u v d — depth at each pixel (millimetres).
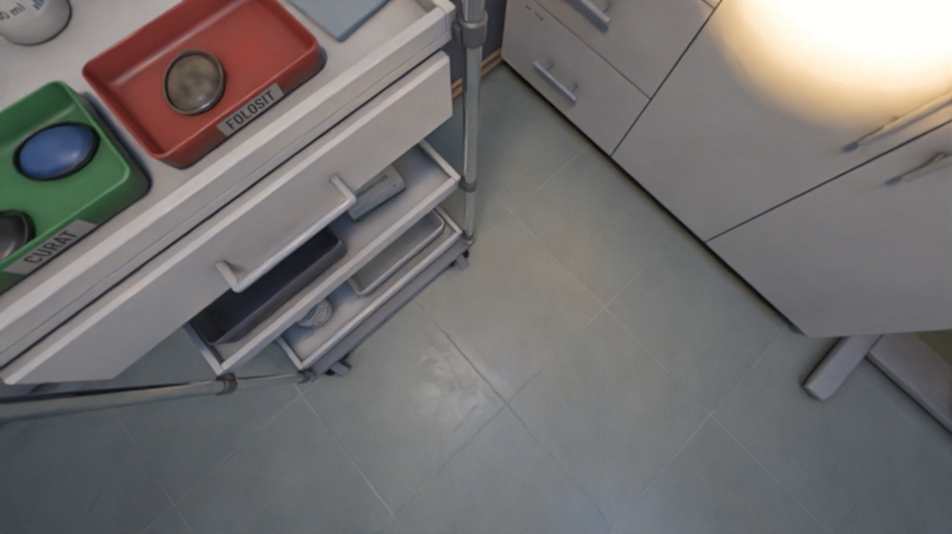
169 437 1033
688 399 1076
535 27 1030
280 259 385
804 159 722
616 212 1215
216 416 1048
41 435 1030
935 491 1026
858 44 555
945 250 645
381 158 447
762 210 869
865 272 780
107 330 343
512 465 1027
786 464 1038
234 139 348
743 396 1080
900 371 1061
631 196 1229
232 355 616
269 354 1091
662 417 1063
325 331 952
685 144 910
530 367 1092
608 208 1218
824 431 1060
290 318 638
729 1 643
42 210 325
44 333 312
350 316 963
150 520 983
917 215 642
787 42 619
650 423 1059
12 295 309
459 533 986
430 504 1001
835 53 582
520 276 1158
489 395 1071
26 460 1014
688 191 1004
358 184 454
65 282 291
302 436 1038
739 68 702
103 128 326
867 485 1027
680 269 1171
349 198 399
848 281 823
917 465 1042
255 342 621
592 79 999
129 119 333
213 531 979
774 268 956
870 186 667
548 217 1207
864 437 1058
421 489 1010
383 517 992
